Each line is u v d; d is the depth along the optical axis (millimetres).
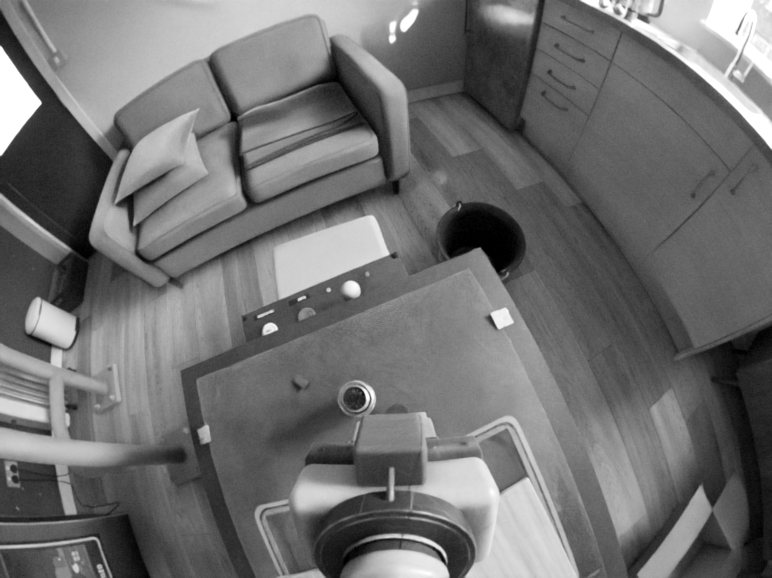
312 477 120
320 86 1036
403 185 1397
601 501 306
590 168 1077
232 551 324
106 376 1111
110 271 1438
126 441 998
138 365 1153
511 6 882
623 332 1002
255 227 1137
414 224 1297
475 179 1377
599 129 918
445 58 1468
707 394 812
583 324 1040
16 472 513
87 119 834
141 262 967
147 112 860
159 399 1077
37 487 626
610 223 1157
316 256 740
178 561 762
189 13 737
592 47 706
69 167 966
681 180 649
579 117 987
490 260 1188
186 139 849
